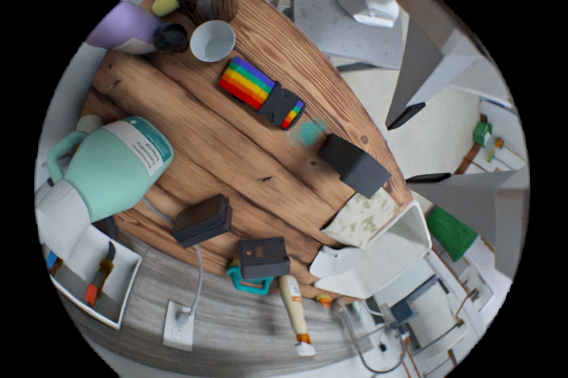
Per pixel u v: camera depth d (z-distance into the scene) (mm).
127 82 204
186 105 257
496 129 1209
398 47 398
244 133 303
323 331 608
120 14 64
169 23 131
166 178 315
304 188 388
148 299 290
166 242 397
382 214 480
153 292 313
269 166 346
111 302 207
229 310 433
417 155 1535
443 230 1899
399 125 77
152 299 298
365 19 338
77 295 142
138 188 181
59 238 61
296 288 524
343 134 338
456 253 1604
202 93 253
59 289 99
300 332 401
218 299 438
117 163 153
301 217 431
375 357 645
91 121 180
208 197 356
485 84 667
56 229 60
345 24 354
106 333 147
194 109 263
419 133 1401
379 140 359
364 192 272
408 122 1321
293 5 317
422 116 1309
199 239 308
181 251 422
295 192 389
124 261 295
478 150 1566
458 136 1521
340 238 476
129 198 170
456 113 1345
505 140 1103
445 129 1432
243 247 410
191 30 191
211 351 295
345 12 332
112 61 169
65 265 153
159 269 371
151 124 251
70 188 87
